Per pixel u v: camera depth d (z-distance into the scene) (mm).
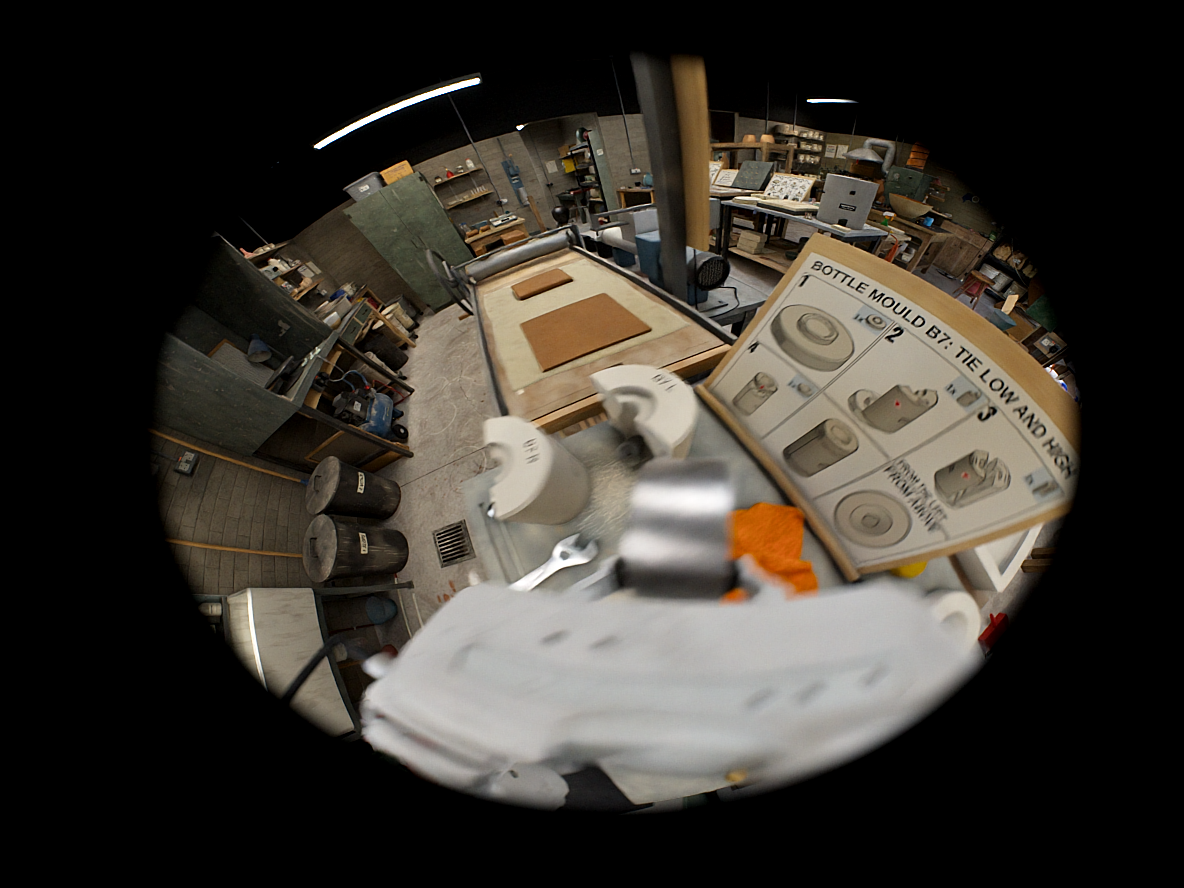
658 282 1001
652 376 291
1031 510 78
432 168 1449
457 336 2325
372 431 1432
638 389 293
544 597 95
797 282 251
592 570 342
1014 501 94
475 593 95
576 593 105
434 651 57
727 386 406
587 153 2757
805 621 61
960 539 139
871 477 235
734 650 57
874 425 225
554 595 97
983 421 122
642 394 294
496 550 377
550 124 2391
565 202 4224
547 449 268
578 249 940
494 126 1240
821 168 2217
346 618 865
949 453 155
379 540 1073
